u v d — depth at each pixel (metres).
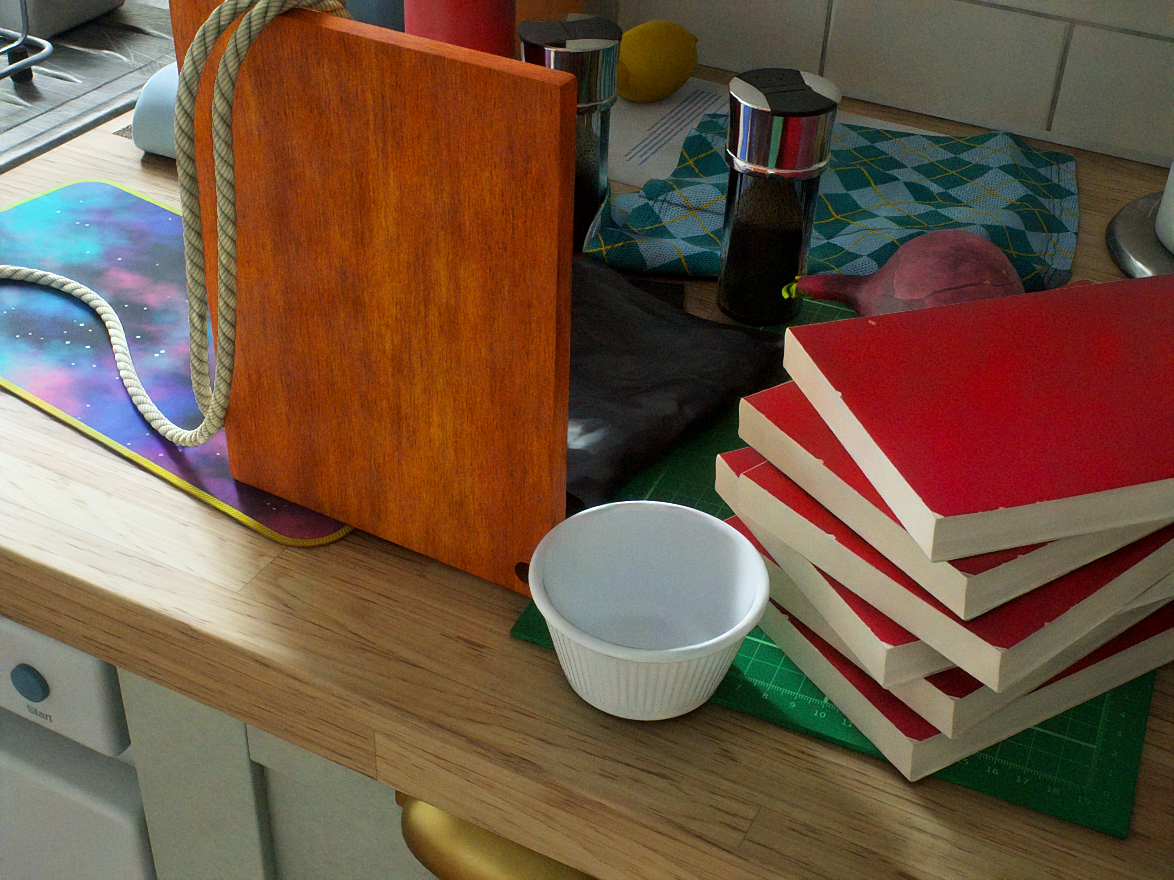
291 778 0.658
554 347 0.499
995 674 0.464
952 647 0.475
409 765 0.532
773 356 0.688
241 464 0.615
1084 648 0.528
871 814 0.493
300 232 0.532
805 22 0.976
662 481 0.631
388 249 0.515
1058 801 0.496
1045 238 0.822
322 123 0.501
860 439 0.501
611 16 1.039
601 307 0.721
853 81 0.982
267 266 0.549
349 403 0.564
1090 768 0.509
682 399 0.648
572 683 0.522
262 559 0.585
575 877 0.563
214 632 0.550
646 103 0.963
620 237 0.772
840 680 0.520
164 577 0.574
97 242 0.783
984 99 0.948
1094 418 0.507
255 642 0.547
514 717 0.522
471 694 0.530
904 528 0.481
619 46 0.742
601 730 0.518
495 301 0.502
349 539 0.597
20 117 0.919
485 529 0.561
